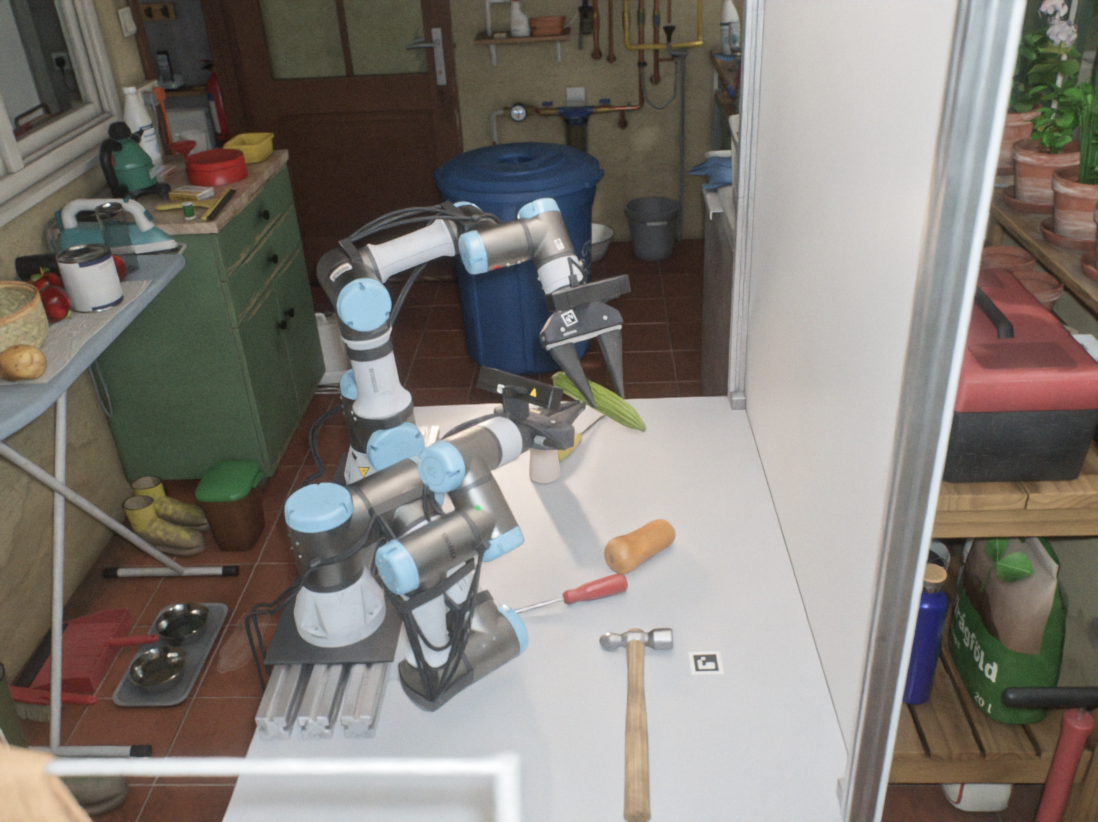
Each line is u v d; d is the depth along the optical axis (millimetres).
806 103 1325
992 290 1593
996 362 1380
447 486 1203
